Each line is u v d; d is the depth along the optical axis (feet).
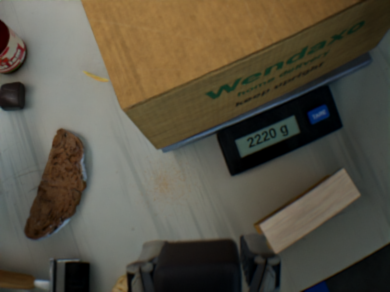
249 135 1.935
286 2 1.310
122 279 1.898
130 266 0.592
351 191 1.514
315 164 1.870
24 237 2.143
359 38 1.599
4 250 2.142
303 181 1.858
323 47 1.505
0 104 2.399
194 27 1.372
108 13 1.481
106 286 1.928
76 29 2.545
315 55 1.556
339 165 1.828
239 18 1.338
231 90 1.541
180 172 2.060
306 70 1.701
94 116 2.307
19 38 2.497
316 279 1.647
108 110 2.298
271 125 1.920
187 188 2.019
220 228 1.893
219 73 1.332
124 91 1.357
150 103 1.363
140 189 2.084
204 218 1.935
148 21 1.427
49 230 2.079
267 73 1.517
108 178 2.152
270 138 1.910
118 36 1.437
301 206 1.561
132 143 2.190
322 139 1.905
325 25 1.299
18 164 2.318
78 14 2.580
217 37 1.336
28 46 2.593
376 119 1.848
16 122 2.421
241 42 1.306
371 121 1.853
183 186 2.028
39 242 2.112
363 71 1.960
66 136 2.270
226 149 1.951
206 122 1.848
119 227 2.035
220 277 0.324
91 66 2.426
